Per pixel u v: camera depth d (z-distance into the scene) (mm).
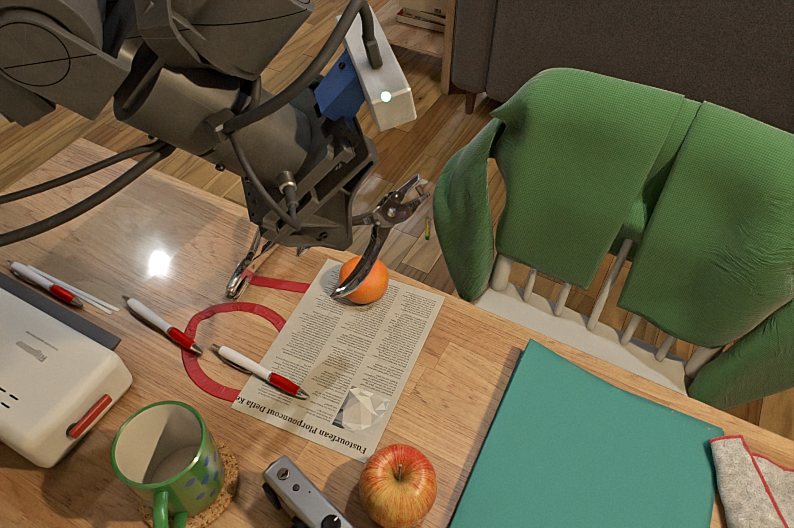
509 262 1075
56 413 584
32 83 282
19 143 2117
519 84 1980
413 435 639
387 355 702
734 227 797
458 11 1909
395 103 342
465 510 570
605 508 584
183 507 547
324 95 377
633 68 1756
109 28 324
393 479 551
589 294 1697
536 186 917
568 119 828
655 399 668
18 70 276
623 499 592
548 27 1797
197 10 297
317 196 404
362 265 511
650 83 1759
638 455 624
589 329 1068
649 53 1705
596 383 672
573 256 973
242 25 299
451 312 743
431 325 729
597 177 865
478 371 689
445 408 659
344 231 466
